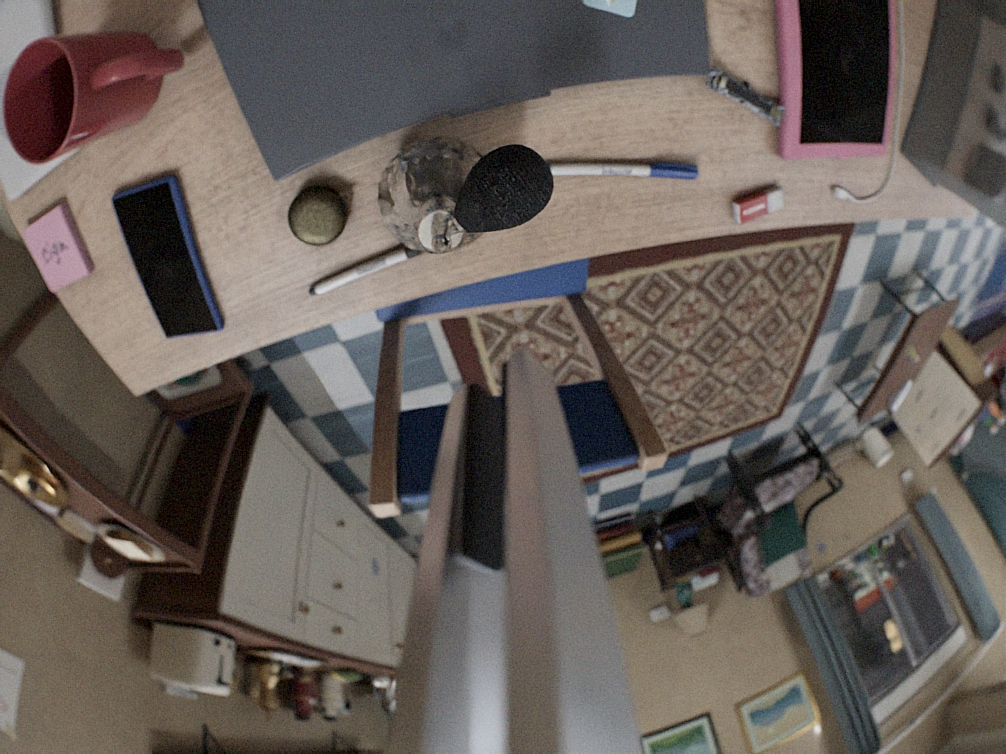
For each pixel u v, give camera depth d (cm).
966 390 160.4
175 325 28.9
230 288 29.1
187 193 22.4
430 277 32.5
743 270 126.8
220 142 20.6
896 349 137.4
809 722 149.2
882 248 125.1
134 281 25.7
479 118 23.9
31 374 57.7
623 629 244.1
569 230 31.4
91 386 81.7
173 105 17.3
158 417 112.1
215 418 128.7
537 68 19.9
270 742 99.8
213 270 27.5
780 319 148.2
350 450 163.2
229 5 12.6
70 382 72.9
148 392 103.4
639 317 136.1
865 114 21.6
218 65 16.6
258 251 27.5
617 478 218.1
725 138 26.1
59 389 68.1
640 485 230.8
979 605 121.2
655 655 224.5
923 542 200.9
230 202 24.1
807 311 147.3
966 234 120.1
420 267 31.7
